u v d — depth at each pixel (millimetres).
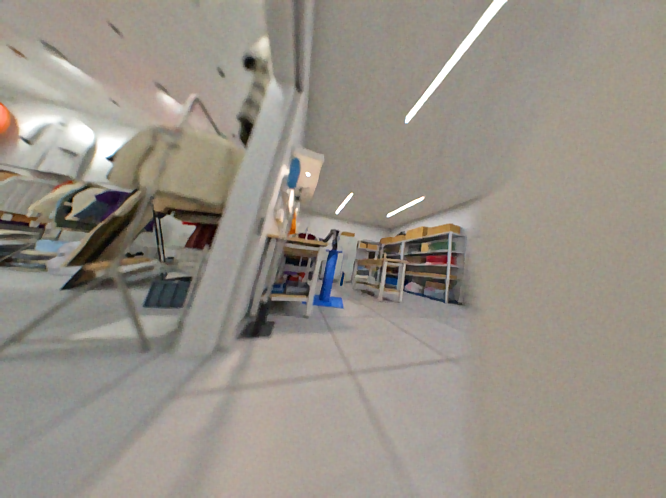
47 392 376
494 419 128
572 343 67
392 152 1848
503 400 117
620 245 53
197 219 983
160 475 260
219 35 1248
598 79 66
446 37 920
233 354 597
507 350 117
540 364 84
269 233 1094
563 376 70
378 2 826
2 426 302
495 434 124
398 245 4381
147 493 239
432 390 523
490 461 128
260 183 700
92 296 1041
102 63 1536
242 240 650
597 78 66
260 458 296
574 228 71
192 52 1373
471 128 1452
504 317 125
